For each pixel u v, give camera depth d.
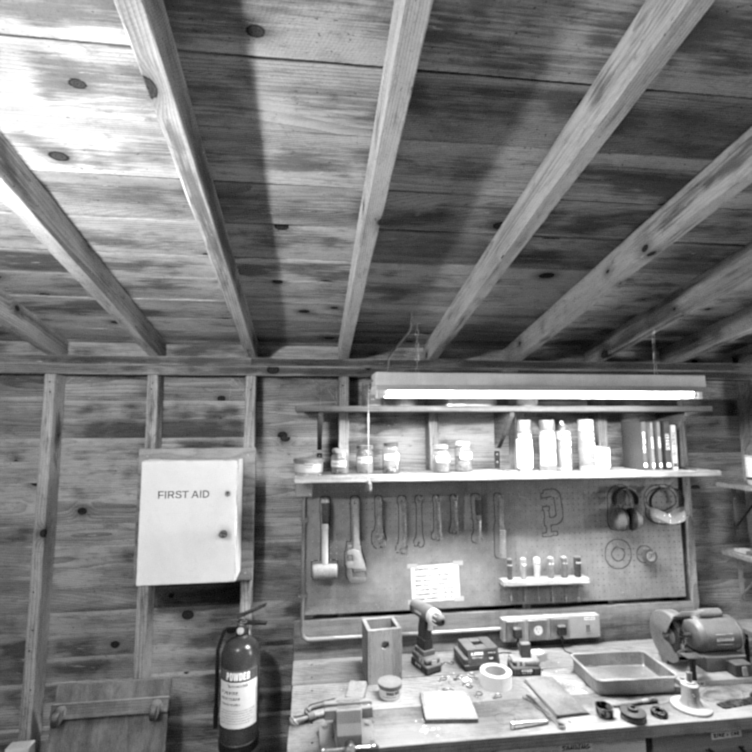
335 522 2.097
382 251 1.522
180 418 2.184
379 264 1.599
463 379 1.738
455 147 1.107
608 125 0.935
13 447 2.086
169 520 1.881
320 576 1.996
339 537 2.092
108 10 0.796
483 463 2.327
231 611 2.120
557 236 1.483
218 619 2.112
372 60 0.894
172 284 1.691
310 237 1.437
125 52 0.866
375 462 2.264
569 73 0.932
